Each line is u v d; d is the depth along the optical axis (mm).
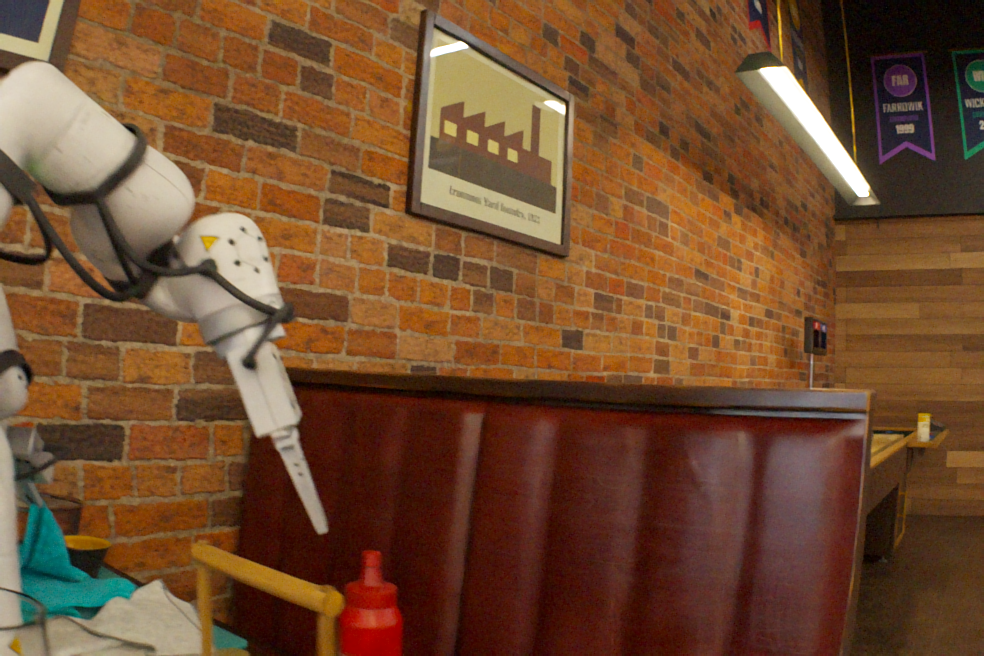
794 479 965
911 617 3176
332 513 1404
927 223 6165
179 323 1470
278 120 1680
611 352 2974
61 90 521
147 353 1407
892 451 3353
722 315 4028
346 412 1434
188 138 1484
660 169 3394
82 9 1256
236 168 1587
